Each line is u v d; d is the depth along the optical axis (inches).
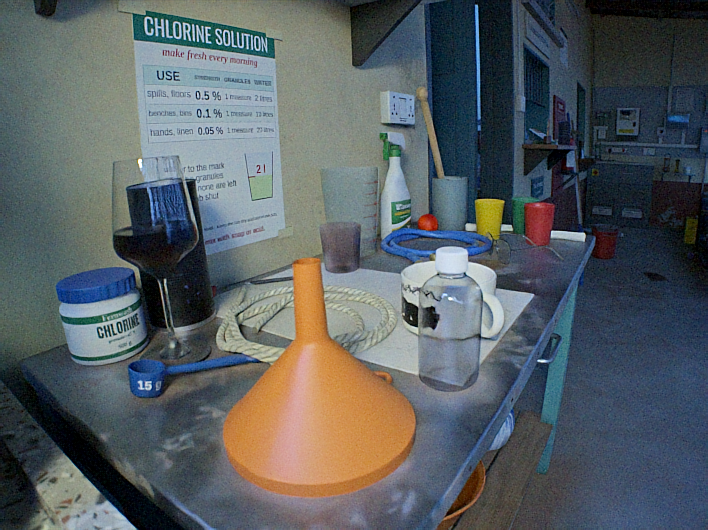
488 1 81.22
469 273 22.98
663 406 61.48
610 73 203.48
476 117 89.32
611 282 123.08
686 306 100.83
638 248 163.13
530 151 95.50
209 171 28.32
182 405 15.89
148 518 15.34
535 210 38.12
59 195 20.49
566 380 72.37
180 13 24.46
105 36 20.97
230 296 28.09
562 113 133.24
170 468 12.38
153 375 15.88
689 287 114.75
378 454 12.04
